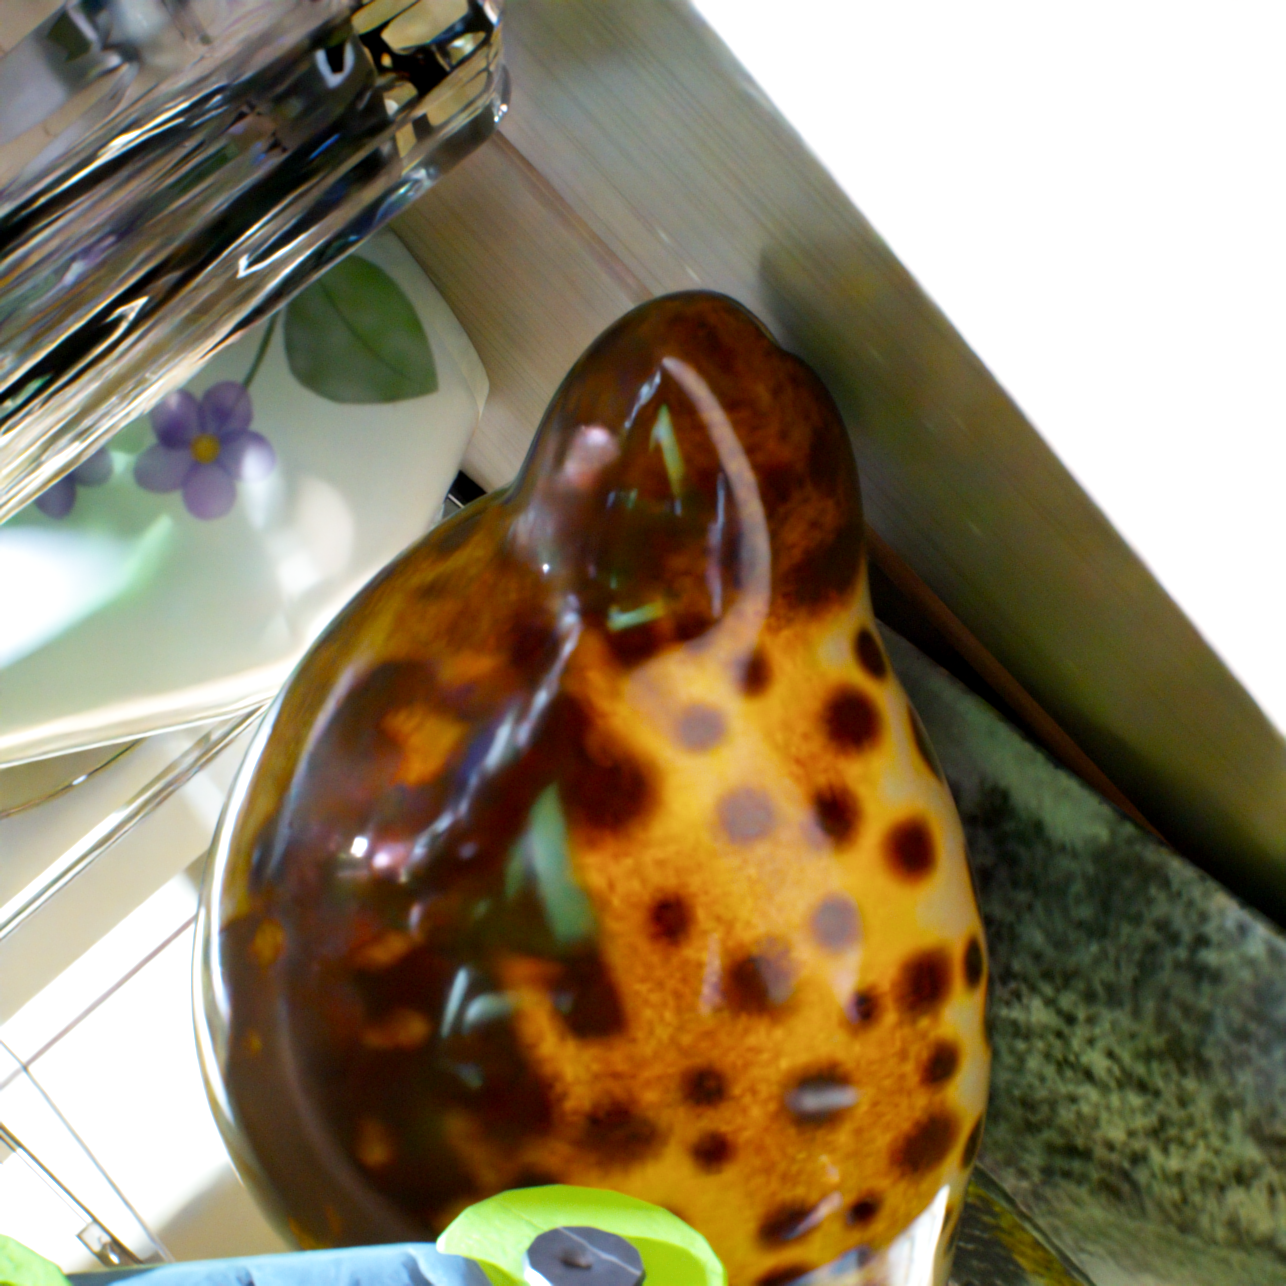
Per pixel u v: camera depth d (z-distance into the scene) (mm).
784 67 177
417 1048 208
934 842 212
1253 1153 211
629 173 218
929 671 228
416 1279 178
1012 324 177
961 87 159
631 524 206
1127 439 175
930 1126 215
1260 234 142
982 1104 219
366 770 211
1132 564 190
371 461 293
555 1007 205
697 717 206
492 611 211
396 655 213
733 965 206
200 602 290
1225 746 201
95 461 283
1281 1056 207
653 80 199
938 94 162
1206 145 140
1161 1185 219
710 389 205
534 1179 208
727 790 206
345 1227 215
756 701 207
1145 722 211
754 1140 209
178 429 283
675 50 191
